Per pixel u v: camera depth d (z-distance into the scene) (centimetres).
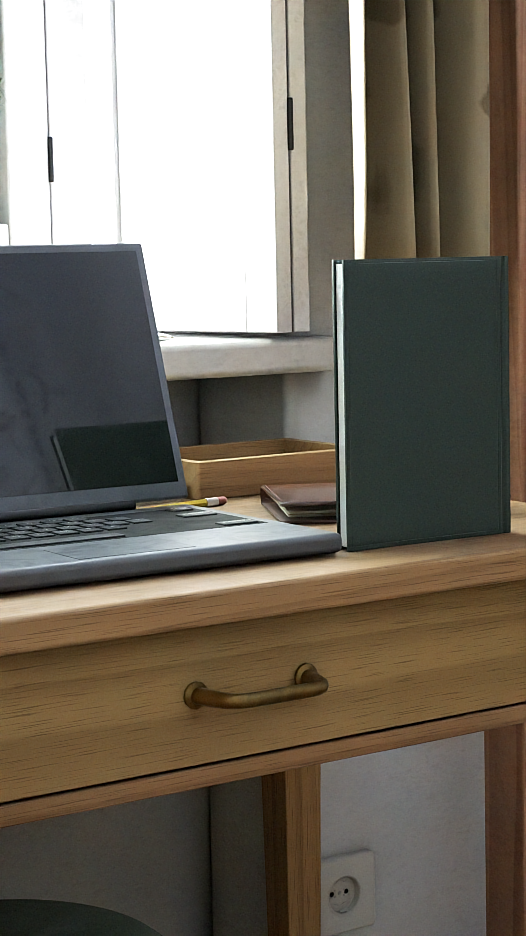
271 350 189.0
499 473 148.5
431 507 145.2
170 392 209.3
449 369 145.1
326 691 136.1
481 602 143.5
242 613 128.2
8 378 152.4
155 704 128.2
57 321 155.8
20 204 214.2
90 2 205.0
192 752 130.1
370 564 135.7
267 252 188.1
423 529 144.9
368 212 186.3
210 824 215.5
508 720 146.2
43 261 156.5
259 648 132.6
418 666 140.6
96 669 125.5
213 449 188.9
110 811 209.0
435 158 184.6
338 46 196.3
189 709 129.7
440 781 211.3
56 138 216.5
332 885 202.5
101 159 206.0
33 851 204.1
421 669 140.8
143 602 123.9
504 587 144.7
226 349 186.1
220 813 213.3
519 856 201.0
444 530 146.0
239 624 131.5
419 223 186.5
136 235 203.7
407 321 142.6
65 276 157.2
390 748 140.0
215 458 189.1
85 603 122.7
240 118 190.2
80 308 157.2
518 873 201.4
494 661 144.7
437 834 211.6
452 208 189.5
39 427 152.8
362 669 137.7
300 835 193.6
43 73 214.5
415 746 208.9
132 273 160.4
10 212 213.6
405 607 139.5
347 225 198.6
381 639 138.5
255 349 188.0
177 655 128.9
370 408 141.5
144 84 200.6
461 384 145.8
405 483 143.7
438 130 189.6
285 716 134.2
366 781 205.5
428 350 143.9
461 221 189.0
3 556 131.8
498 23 193.7
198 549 133.6
